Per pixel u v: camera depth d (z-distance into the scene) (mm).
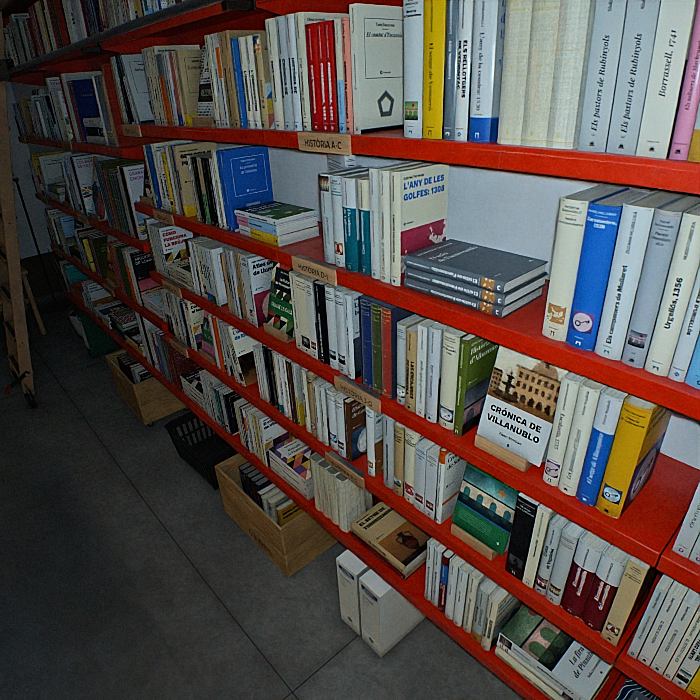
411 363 1129
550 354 831
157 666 1752
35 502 2503
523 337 860
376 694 1643
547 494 940
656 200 708
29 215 4615
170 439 2924
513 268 940
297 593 2002
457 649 1766
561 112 697
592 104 664
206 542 2249
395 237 1033
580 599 996
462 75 793
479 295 928
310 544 2034
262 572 2097
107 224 2503
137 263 2415
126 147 1988
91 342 3803
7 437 2999
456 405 1073
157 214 1873
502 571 1135
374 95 996
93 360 3826
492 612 1226
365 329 1211
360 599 1707
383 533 1595
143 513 2417
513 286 911
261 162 1514
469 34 761
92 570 2129
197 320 2101
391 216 1021
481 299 931
